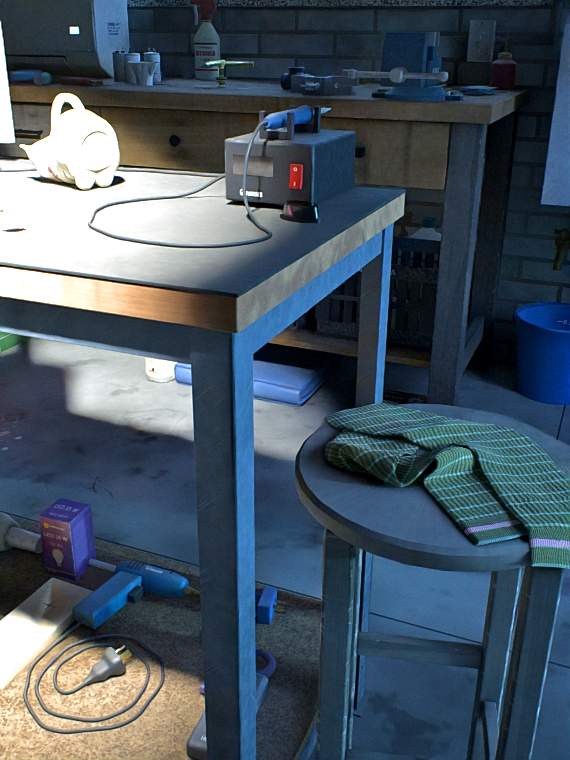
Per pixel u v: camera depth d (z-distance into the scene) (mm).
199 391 682
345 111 1989
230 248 750
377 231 955
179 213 894
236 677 793
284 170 893
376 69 2600
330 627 830
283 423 2344
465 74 2501
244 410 697
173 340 678
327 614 824
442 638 1514
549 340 2380
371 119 1994
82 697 1138
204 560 752
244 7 2693
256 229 824
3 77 1171
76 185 1051
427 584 1663
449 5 2422
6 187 1033
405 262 2549
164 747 1060
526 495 795
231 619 767
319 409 2434
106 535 1815
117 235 778
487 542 728
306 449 894
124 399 2488
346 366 2751
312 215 851
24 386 2573
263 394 2465
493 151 2441
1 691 1147
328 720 881
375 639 1090
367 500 797
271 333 736
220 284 642
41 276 691
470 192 1964
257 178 909
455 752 1274
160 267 687
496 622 1037
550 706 1363
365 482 829
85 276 671
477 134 1909
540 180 2529
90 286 674
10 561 1429
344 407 2449
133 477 2052
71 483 2022
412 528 752
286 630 1270
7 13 2700
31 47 2715
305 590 1641
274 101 2051
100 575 1394
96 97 2246
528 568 779
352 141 986
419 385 2607
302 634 1262
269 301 683
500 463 852
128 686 1158
